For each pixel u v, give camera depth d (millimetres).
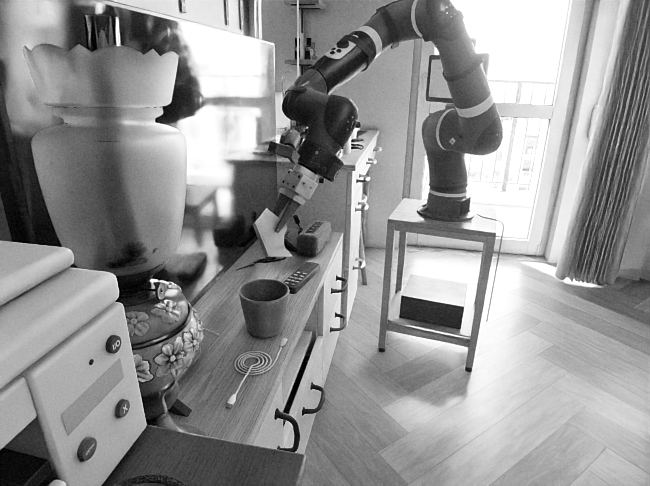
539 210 2562
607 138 2001
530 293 2195
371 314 1982
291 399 1259
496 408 1409
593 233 2154
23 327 229
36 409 237
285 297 865
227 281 1134
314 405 1207
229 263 1056
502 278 2361
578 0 2141
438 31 1024
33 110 456
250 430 651
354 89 2453
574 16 2171
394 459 1213
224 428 653
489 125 1194
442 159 1451
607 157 2022
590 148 2055
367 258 2603
